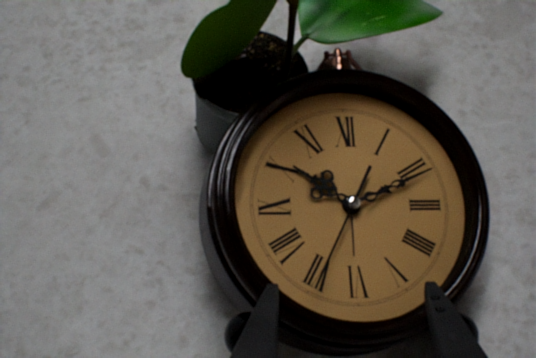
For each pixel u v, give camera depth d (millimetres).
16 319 570
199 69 566
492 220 594
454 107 638
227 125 586
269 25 677
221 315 567
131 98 649
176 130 635
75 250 592
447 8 681
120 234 597
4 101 650
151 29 679
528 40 664
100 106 646
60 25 683
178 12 686
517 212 597
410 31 671
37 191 614
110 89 653
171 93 650
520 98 640
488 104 638
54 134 636
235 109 575
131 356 556
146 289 577
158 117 640
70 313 571
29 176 620
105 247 592
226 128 589
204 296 574
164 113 642
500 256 582
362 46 666
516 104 638
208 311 569
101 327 566
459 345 440
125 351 558
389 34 670
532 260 580
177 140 631
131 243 593
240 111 574
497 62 655
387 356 552
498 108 636
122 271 584
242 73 589
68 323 567
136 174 618
